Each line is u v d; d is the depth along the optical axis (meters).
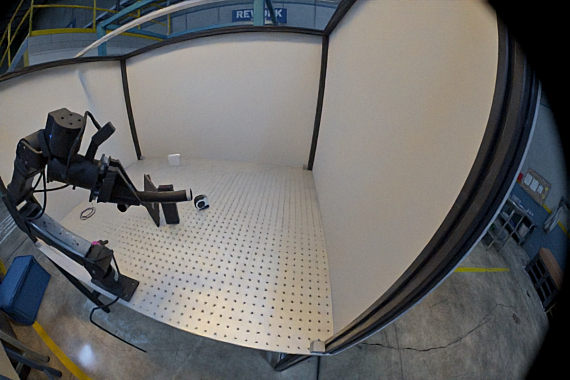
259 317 0.420
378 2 0.151
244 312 0.431
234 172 1.054
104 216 0.722
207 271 0.529
